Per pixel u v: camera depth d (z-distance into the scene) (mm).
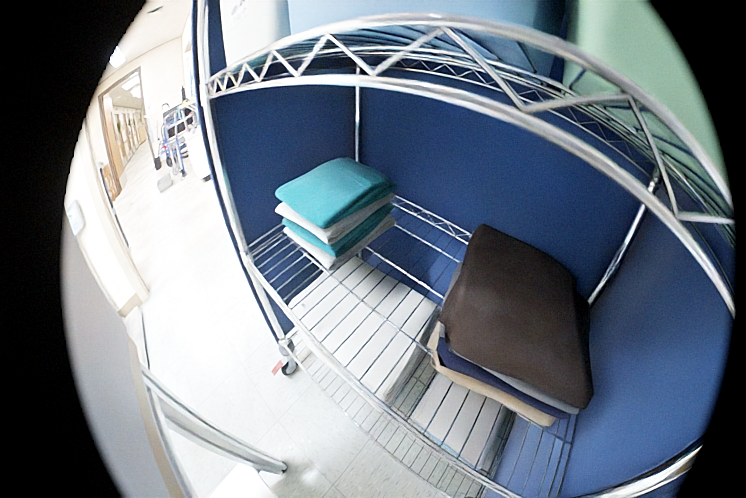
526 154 432
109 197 666
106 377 63
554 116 352
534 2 62
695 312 98
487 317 288
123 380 91
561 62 283
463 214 611
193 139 1623
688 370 86
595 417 250
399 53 76
